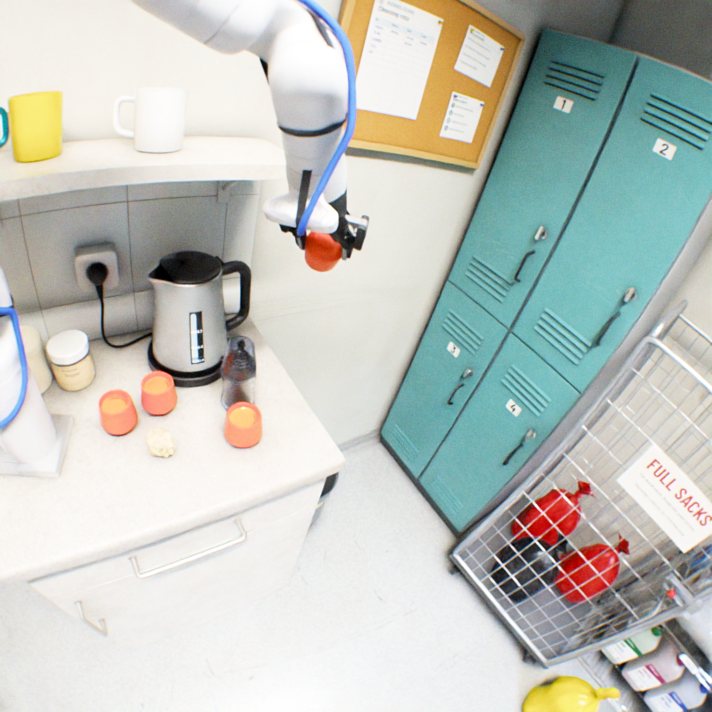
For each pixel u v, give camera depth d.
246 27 0.225
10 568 0.373
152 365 0.704
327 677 1.054
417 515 1.636
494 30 0.729
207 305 0.649
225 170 0.495
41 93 0.372
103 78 0.452
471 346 1.284
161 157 0.464
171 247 0.723
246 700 0.936
